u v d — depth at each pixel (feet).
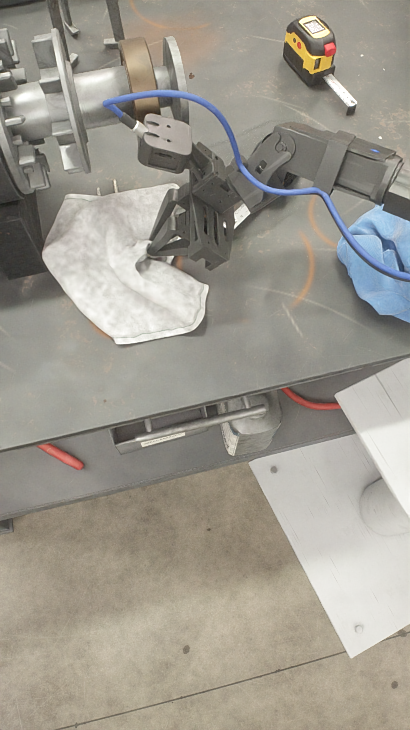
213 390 2.028
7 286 2.175
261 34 2.700
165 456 4.113
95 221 2.110
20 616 4.357
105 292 2.098
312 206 2.324
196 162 1.748
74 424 1.977
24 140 1.799
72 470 4.068
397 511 3.810
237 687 4.191
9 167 1.663
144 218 2.134
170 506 4.684
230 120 2.491
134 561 4.521
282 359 2.074
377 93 2.564
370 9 2.782
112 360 2.066
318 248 2.249
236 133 2.463
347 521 4.611
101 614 4.372
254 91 2.558
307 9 2.773
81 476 4.053
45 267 2.169
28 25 2.716
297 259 2.230
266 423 3.392
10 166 1.661
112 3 2.435
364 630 4.307
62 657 4.253
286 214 2.308
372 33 2.715
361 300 2.166
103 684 4.188
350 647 4.262
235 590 4.448
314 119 2.499
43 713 4.107
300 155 1.636
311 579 4.444
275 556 4.545
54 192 2.339
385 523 4.174
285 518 4.617
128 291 2.112
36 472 4.060
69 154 1.789
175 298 2.010
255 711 4.130
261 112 2.510
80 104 1.733
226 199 1.849
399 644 4.306
